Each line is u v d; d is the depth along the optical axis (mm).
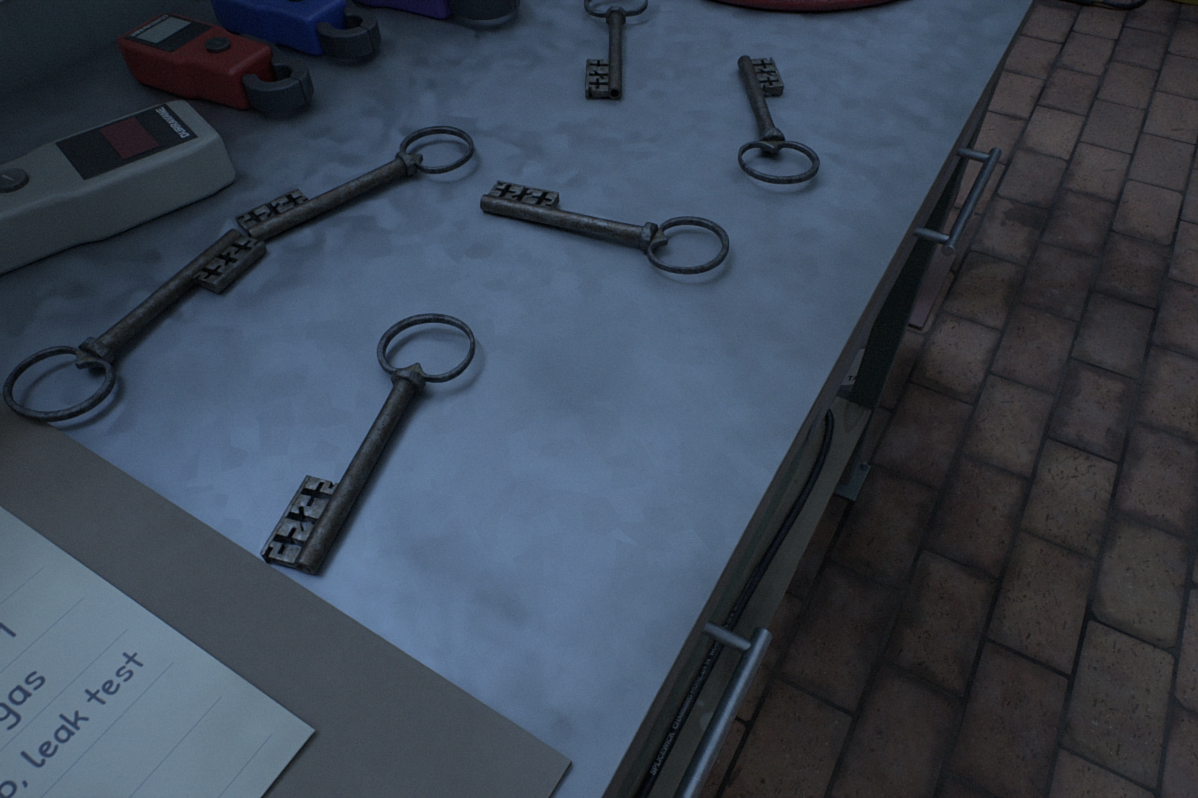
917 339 1617
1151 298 1680
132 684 311
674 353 420
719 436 386
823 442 1199
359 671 314
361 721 302
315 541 343
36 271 465
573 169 520
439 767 292
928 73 586
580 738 300
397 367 416
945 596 1275
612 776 292
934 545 1331
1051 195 1896
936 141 534
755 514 371
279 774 290
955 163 808
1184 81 2188
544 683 313
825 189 504
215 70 548
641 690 311
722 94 573
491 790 287
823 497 1151
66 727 302
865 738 1143
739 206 495
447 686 310
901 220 484
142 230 487
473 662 319
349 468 365
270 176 519
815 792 1100
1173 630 1237
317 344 427
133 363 420
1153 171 1946
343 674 314
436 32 633
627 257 467
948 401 1518
